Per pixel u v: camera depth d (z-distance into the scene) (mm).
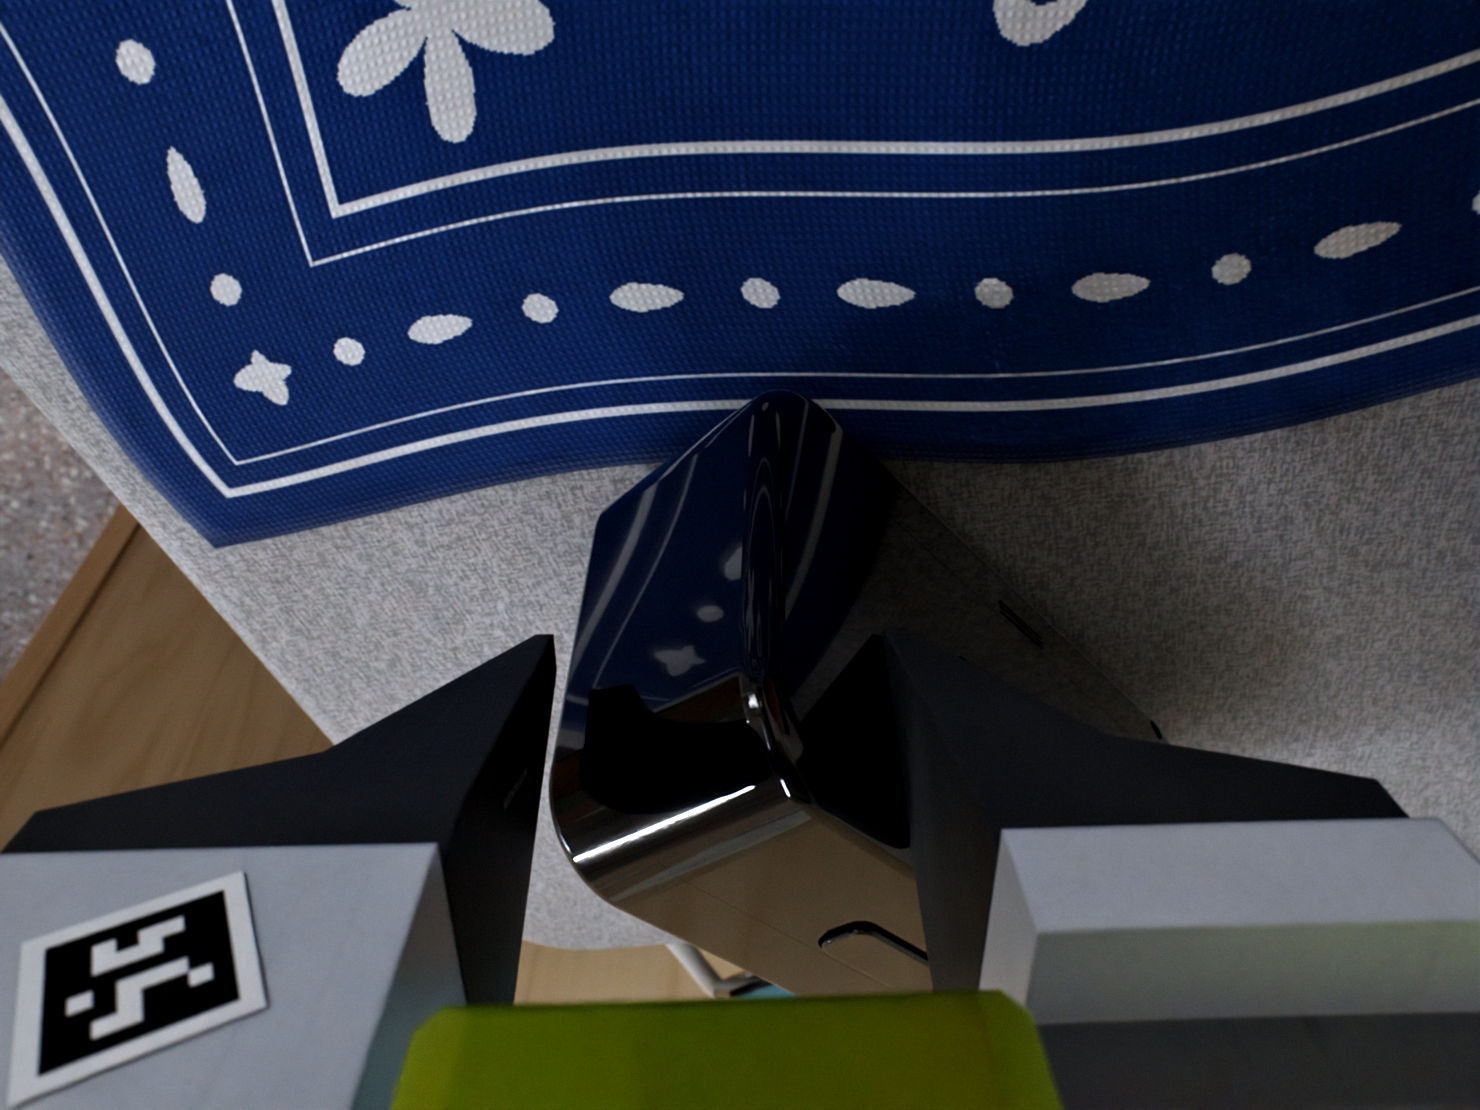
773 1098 53
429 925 83
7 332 174
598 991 646
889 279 163
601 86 143
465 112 146
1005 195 153
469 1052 55
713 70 141
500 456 190
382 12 137
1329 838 87
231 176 154
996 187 152
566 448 188
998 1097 53
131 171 153
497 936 107
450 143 149
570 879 303
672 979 640
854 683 137
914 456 187
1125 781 97
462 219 157
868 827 126
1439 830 88
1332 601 213
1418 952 80
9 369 181
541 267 163
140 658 968
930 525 184
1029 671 187
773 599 132
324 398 181
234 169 153
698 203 155
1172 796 95
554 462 191
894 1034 56
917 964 148
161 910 79
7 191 156
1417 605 213
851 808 124
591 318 169
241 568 213
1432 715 239
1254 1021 83
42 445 1348
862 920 141
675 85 143
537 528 204
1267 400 177
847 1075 54
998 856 89
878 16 136
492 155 150
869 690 139
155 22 139
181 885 82
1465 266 159
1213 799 95
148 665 959
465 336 172
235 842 90
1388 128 145
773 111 145
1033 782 97
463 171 152
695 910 140
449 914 89
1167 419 180
